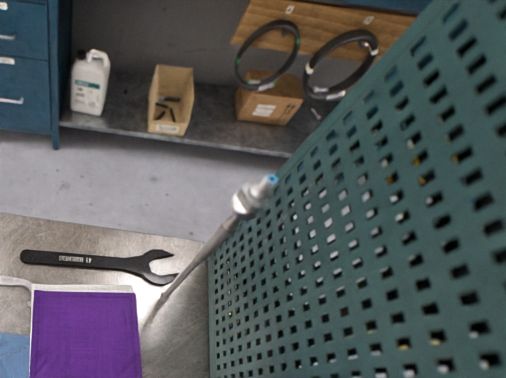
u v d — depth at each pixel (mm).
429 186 215
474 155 192
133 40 1706
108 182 1775
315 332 297
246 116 1712
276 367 345
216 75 1814
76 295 541
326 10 1161
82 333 517
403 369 215
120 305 538
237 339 434
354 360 252
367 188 263
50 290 543
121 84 1798
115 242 585
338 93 1357
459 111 204
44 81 1452
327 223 1739
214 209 1740
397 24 1170
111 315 530
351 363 255
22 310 529
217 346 499
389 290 233
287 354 330
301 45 1272
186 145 1902
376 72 271
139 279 560
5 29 1272
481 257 181
